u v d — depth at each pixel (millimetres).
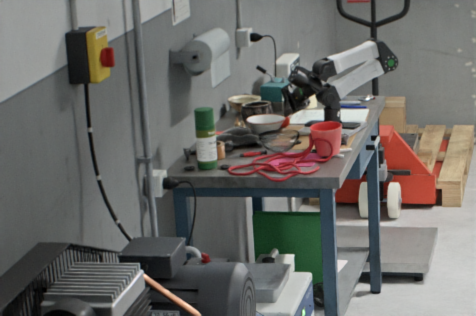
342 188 6408
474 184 6821
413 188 6365
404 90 7519
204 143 4054
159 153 4038
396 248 5580
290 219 4697
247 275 2997
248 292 3012
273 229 4721
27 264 2602
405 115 7298
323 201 4036
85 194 3374
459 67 7424
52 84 3102
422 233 5765
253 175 4010
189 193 4078
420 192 6368
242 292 2950
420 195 6375
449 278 5488
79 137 3311
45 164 3081
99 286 2516
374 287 5317
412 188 6365
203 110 4020
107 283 2515
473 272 5551
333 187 3982
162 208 4092
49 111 3091
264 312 3693
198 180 4025
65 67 3185
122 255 2926
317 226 4696
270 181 3998
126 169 3713
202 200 4585
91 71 3196
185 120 4325
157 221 4042
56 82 3128
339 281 4922
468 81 7451
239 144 4353
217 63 4220
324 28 7043
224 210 4915
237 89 5059
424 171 6328
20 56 2892
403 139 6592
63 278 2564
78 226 3329
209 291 2920
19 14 2872
